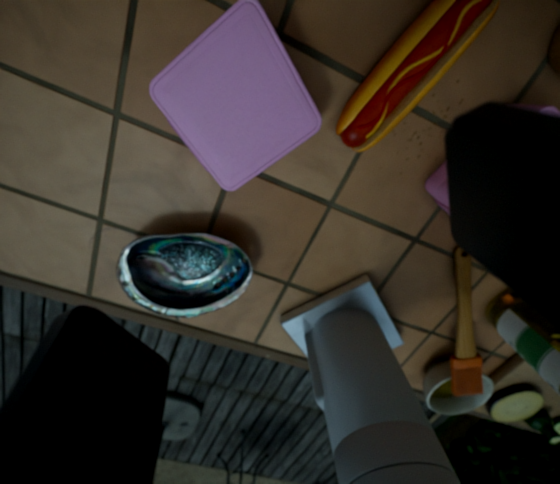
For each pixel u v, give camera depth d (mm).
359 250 337
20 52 237
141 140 273
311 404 1931
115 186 293
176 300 347
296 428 2064
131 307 370
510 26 239
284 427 2052
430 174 296
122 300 362
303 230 322
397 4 229
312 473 2380
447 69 228
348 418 247
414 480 195
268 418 1995
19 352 1626
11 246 322
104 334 63
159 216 310
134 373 67
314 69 249
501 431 2040
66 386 51
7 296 1441
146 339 1607
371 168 291
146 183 292
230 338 399
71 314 60
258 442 2135
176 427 1880
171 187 295
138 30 233
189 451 2166
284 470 2344
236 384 1811
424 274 356
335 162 288
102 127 266
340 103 262
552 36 242
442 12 208
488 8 213
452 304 380
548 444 1762
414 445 215
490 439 2087
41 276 342
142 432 61
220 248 313
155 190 296
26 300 1456
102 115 261
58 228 313
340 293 348
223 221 314
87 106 257
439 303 379
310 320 363
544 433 452
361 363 282
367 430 230
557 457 1654
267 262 341
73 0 223
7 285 346
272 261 341
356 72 252
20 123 263
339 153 283
